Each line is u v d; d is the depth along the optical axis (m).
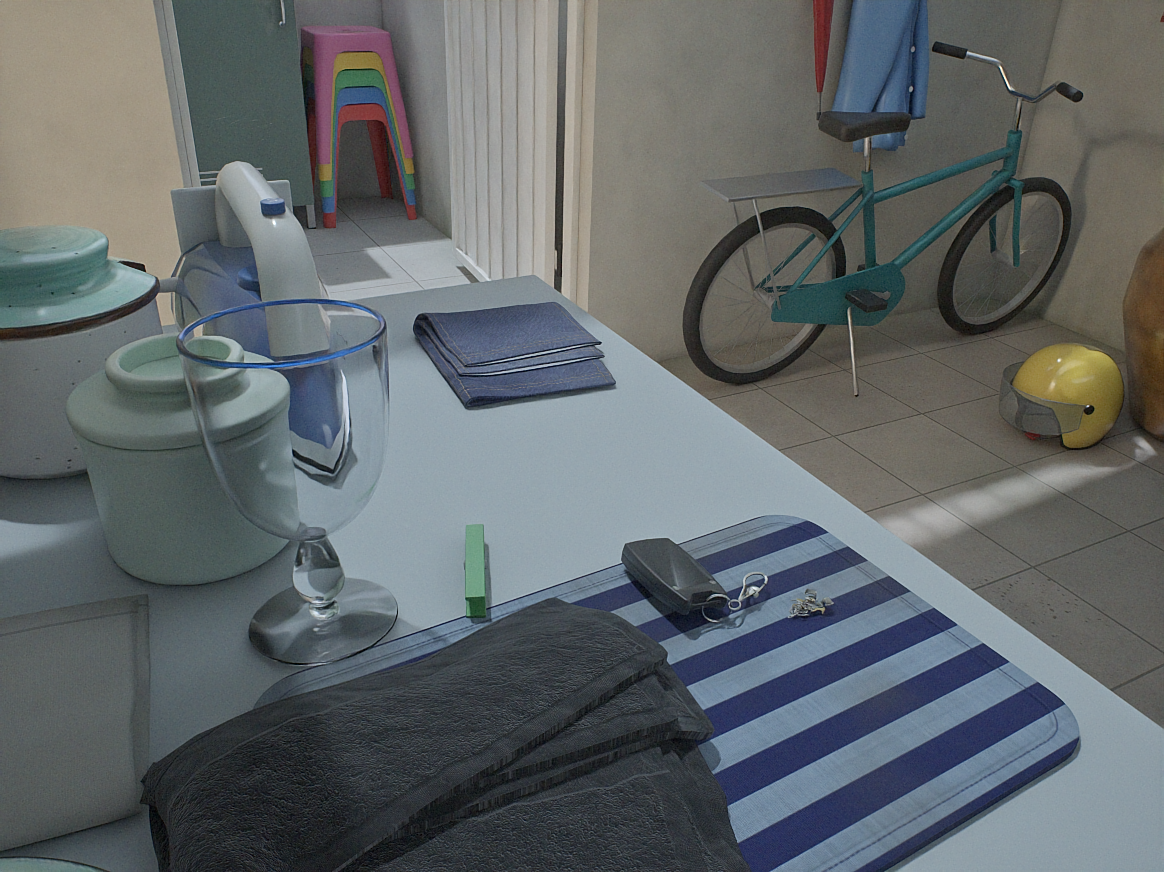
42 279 0.547
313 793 0.333
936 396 2.594
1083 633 1.728
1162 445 2.386
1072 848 0.370
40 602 0.478
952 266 2.757
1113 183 2.851
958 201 3.043
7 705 0.402
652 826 0.343
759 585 0.504
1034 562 1.919
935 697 0.435
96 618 0.456
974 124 2.930
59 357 0.542
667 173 2.482
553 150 2.450
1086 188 2.930
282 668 0.443
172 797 0.332
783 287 2.556
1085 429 2.292
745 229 2.311
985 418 2.486
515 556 0.527
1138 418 2.437
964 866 0.361
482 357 0.737
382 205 4.098
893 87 2.538
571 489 0.591
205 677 0.436
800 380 2.655
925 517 2.053
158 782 0.344
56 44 1.743
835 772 0.394
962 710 0.428
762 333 2.886
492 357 0.738
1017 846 0.370
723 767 0.394
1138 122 2.749
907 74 2.562
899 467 2.242
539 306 0.828
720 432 0.664
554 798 0.352
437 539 0.538
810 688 0.437
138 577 0.490
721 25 2.371
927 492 2.146
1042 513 2.084
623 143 2.383
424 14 3.481
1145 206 2.778
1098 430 2.301
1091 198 2.922
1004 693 0.439
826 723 0.418
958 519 2.051
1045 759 0.404
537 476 0.603
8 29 1.700
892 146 2.589
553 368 0.736
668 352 2.743
